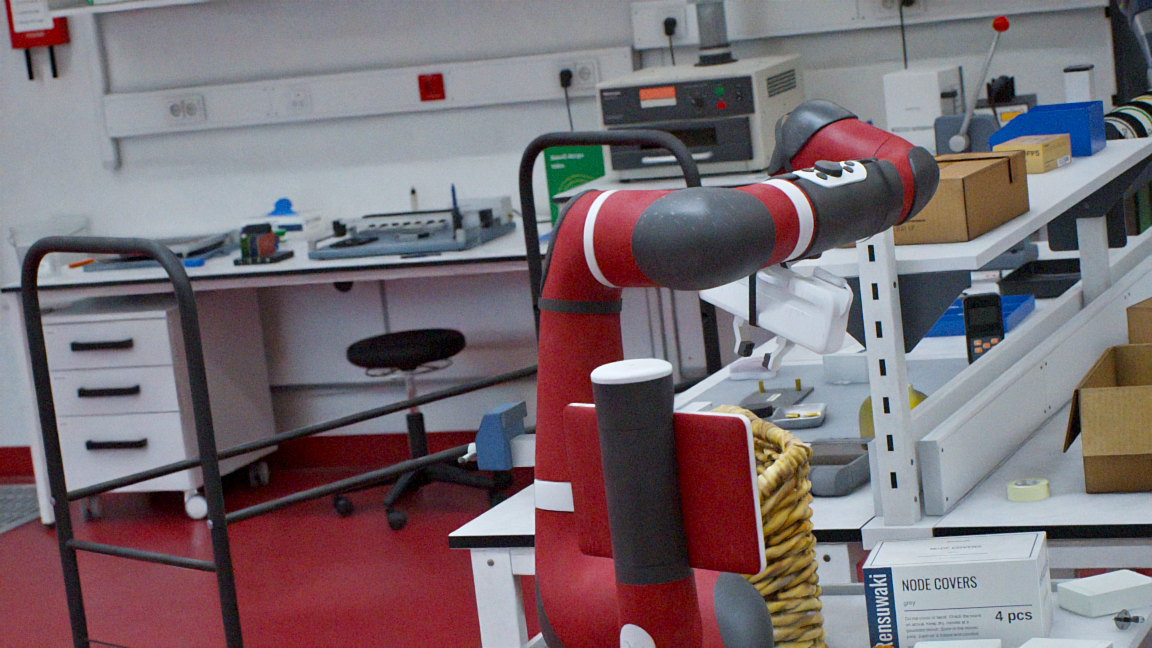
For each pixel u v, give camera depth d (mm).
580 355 3210
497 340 9050
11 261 9814
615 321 3245
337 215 9271
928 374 4931
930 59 8379
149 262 8908
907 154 3384
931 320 3901
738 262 3110
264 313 9370
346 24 9116
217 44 9318
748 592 3105
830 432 4571
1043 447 4292
